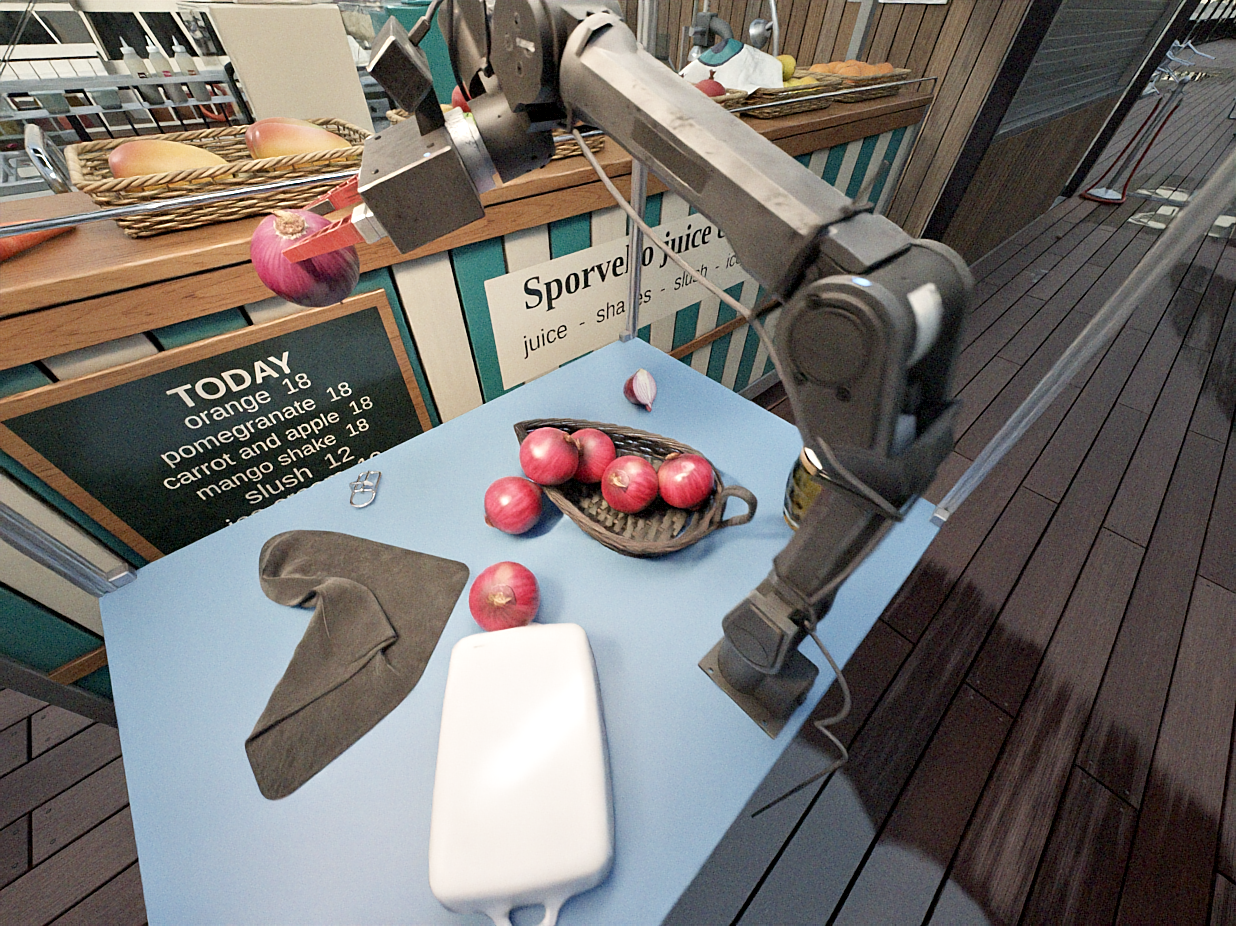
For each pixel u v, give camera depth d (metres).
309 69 0.872
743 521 0.551
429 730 0.460
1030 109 2.489
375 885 0.380
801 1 2.408
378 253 0.668
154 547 0.680
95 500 0.601
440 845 0.349
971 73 2.081
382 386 0.783
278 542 0.598
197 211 0.567
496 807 0.365
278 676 0.494
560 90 0.291
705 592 0.572
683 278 1.188
